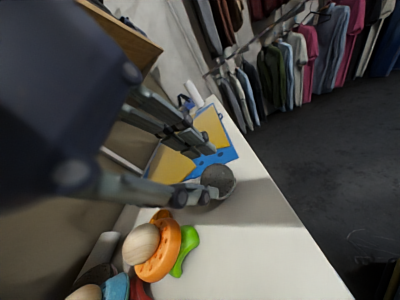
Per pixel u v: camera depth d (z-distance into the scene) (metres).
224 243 0.182
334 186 0.790
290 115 1.491
